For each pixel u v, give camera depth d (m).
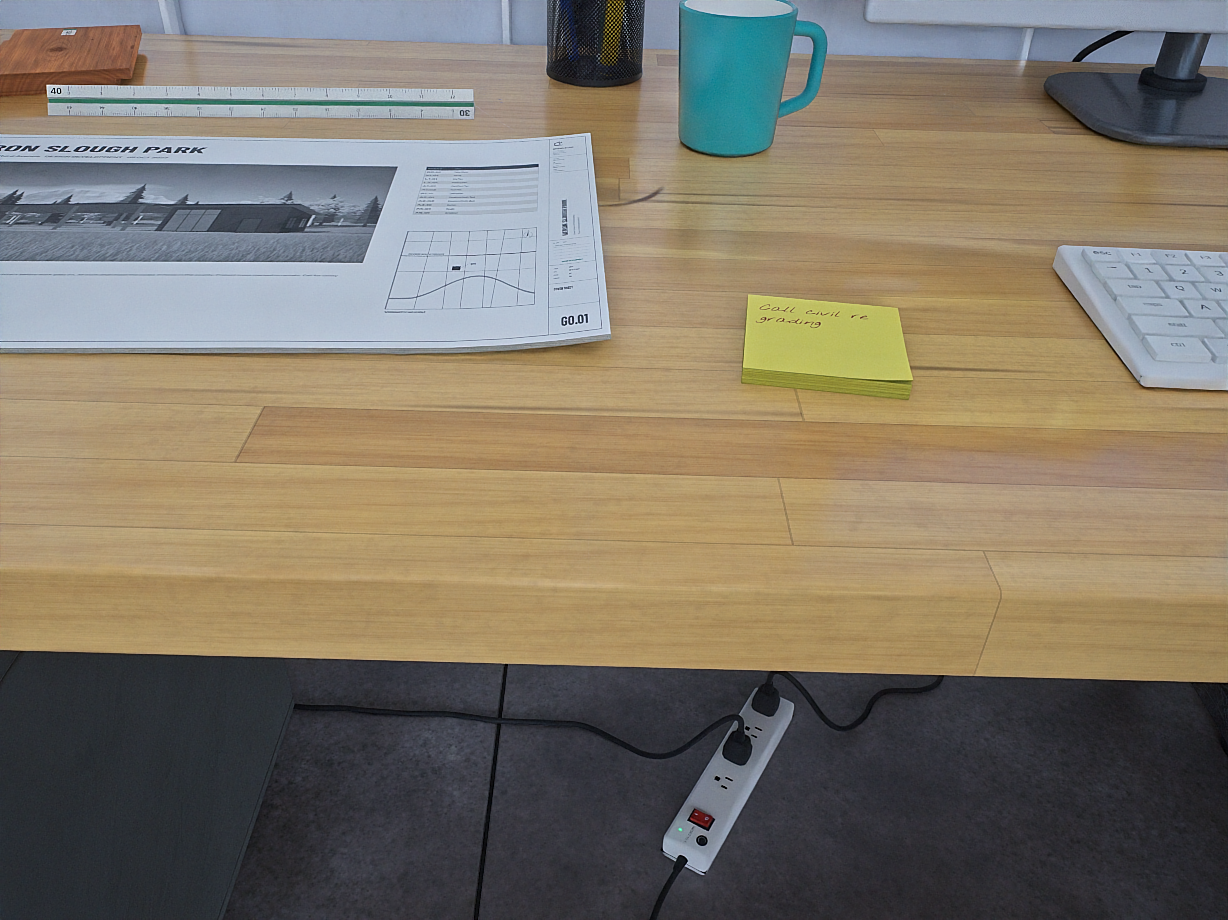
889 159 0.726
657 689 1.297
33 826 0.630
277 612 0.362
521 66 0.905
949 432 0.436
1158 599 0.355
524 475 0.402
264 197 0.626
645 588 0.354
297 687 1.284
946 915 1.055
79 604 0.361
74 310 0.498
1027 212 0.649
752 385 0.464
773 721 1.214
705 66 0.682
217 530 0.370
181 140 0.707
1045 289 0.556
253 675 1.034
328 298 0.515
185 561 0.356
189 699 0.870
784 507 0.390
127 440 0.415
